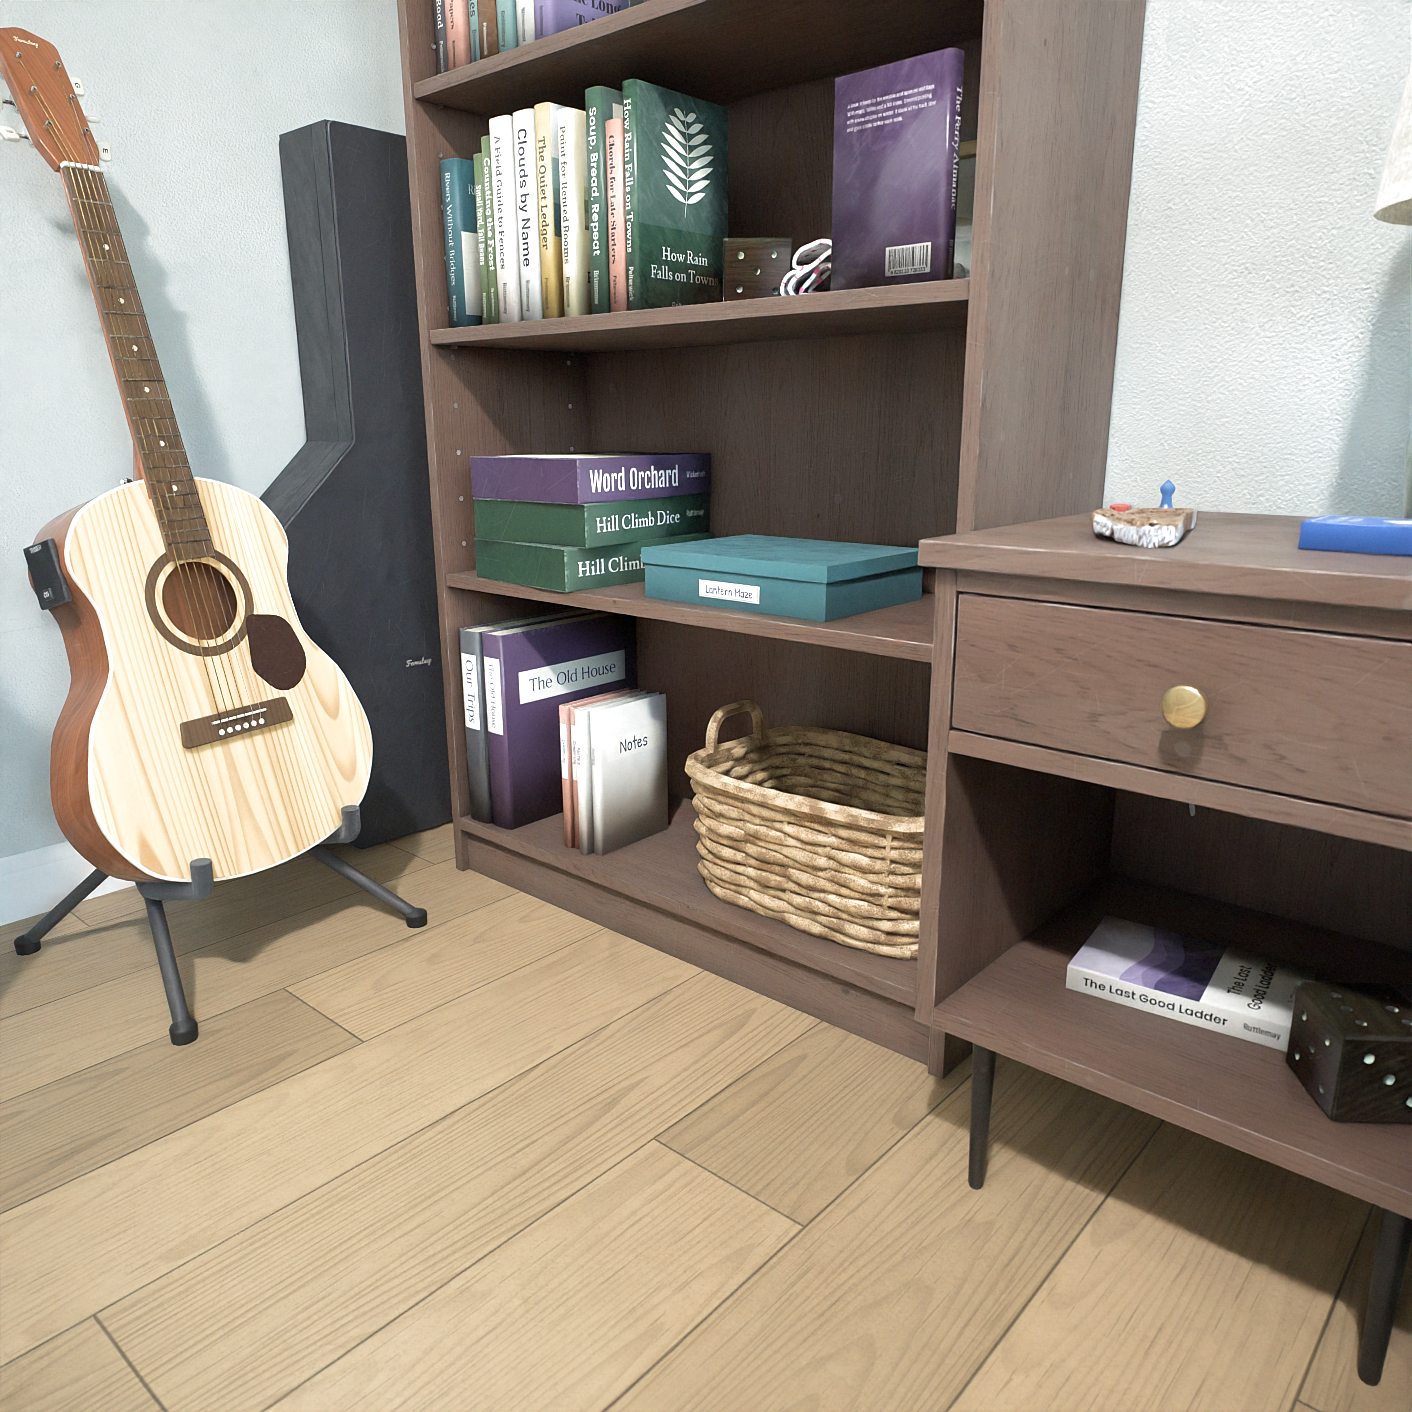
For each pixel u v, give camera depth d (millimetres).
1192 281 1113
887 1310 838
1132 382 1171
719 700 1628
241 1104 1096
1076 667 771
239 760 1317
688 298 1294
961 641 827
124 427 1515
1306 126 1022
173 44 1483
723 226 1319
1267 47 1031
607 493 1379
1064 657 775
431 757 1802
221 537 1330
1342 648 657
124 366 1240
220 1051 1188
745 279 1172
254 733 1337
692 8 1090
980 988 943
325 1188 975
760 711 1448
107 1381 780
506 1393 768
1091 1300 847
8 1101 1102
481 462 1435
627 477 1404
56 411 1449
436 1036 1215
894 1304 844
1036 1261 886
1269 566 665
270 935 1456
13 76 1210
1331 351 1044
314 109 1642
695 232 1285
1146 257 1138
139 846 1209
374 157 1556
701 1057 1172
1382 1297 750
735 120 1410
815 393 1410
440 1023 1241
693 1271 878
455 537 1548
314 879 1633
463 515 1552
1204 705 690
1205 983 906
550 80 1318
